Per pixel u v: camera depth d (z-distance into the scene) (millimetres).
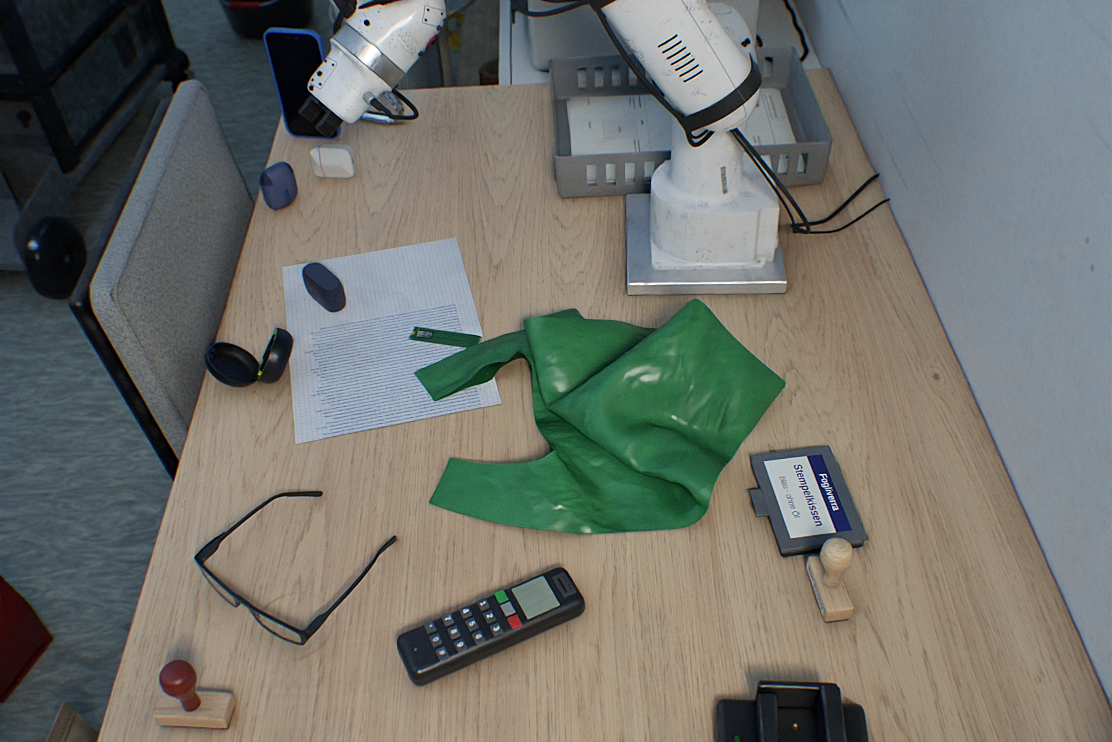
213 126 1321
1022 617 906
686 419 1054
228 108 3032
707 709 855
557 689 873
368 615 930
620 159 1330
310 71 1424
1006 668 873
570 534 986
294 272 1279
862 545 961
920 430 1063
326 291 1199
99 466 2065
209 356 1117
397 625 922
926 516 987
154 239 1115
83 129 2614
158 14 2908
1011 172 979
